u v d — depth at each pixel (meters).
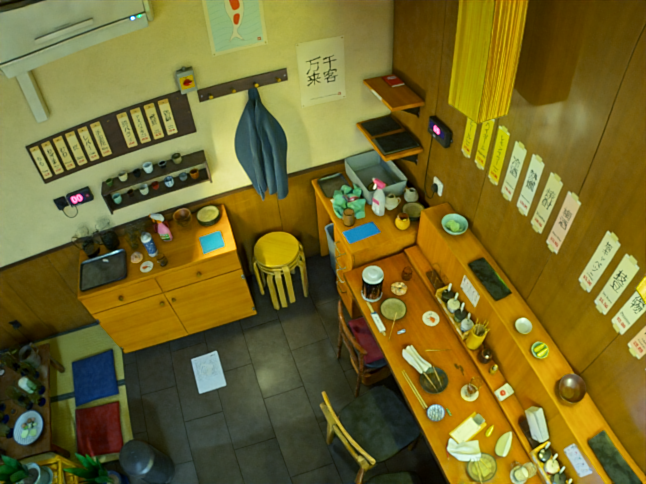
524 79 1.485
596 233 1.354
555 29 1.216
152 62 2.010
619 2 0.939
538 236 1.717
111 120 2.129
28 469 1.848
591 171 1.298
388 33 2.380
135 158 2.376
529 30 1.343
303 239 3.432
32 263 2.563
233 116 2.439
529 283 1.871
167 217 2.780
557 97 1.345
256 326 3.169
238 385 2.837
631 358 1.272
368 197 2.727
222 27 2.021
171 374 2.904
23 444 2.130
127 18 1.617
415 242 2.673
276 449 2.507
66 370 2.903
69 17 1.491
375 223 2.663
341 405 2.703
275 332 3.126
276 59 2.273
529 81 1.462
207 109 2.341
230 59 2.174
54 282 2.764
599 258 1.366
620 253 1.250
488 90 1.399
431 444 1.804
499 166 1.854
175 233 2.709
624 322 1.286
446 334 2.213
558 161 1.458
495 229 2.044
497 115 1.518
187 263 2.525
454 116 2.089
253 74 2.291
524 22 1.241
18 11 1.378
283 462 2.443
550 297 1.731
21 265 2.531
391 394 2.291
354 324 2.611
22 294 2.707
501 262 2.070
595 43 1.074
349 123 2.779
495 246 2.086
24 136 1.952
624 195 1.170
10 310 2.759
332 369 2.893
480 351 2.093
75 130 2.070
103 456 2.429
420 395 1.987
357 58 2.443
